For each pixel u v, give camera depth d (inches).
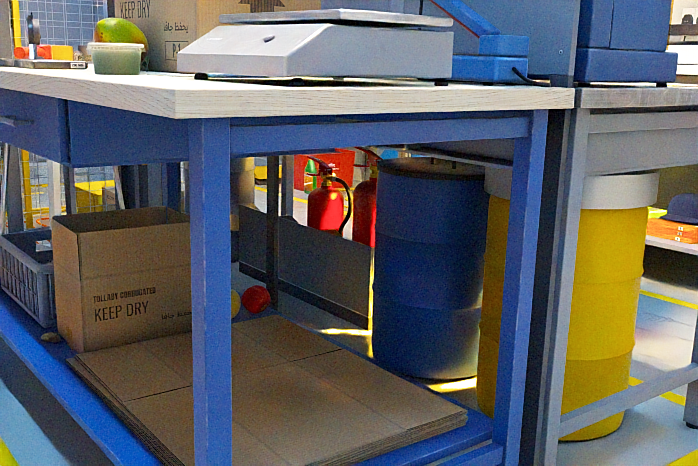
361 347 96.40
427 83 53.76
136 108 38.79
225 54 44.50
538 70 55.14
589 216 68.13
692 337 103.31
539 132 53.11
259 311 83.71
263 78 54.73
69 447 70.11
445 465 55.26
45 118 58.17
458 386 85.63
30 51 77.64
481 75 52.75
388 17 43.74
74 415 60.33
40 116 59.11
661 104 59.42
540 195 54.52
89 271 68.28
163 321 73.45
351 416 57.93
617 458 70.89
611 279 69.76
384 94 42.64
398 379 64.90
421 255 83.60
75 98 45.82
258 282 122.87
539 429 59.42
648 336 103.22
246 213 124.36
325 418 57.47
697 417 76.43
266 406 59.20
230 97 36.95
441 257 83.15
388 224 85.71
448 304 84.35
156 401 59.56
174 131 61.20
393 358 87.91
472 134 49.61
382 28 44.21
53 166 104.88
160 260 72.01
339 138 43.23
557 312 58.67
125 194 123.71
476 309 85.38
